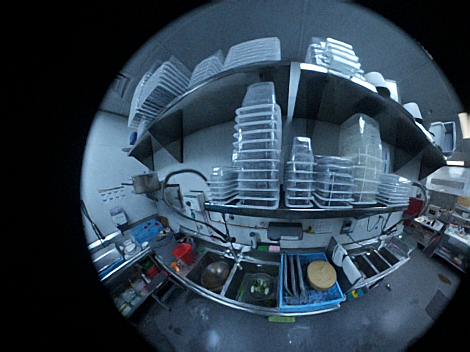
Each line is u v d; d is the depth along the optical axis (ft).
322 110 1.366
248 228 2.645
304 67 0.500
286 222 2.508
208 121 1.606
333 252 2.178
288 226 2.307
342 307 1.932
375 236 2.645
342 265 1.671
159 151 2.051
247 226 2.511
